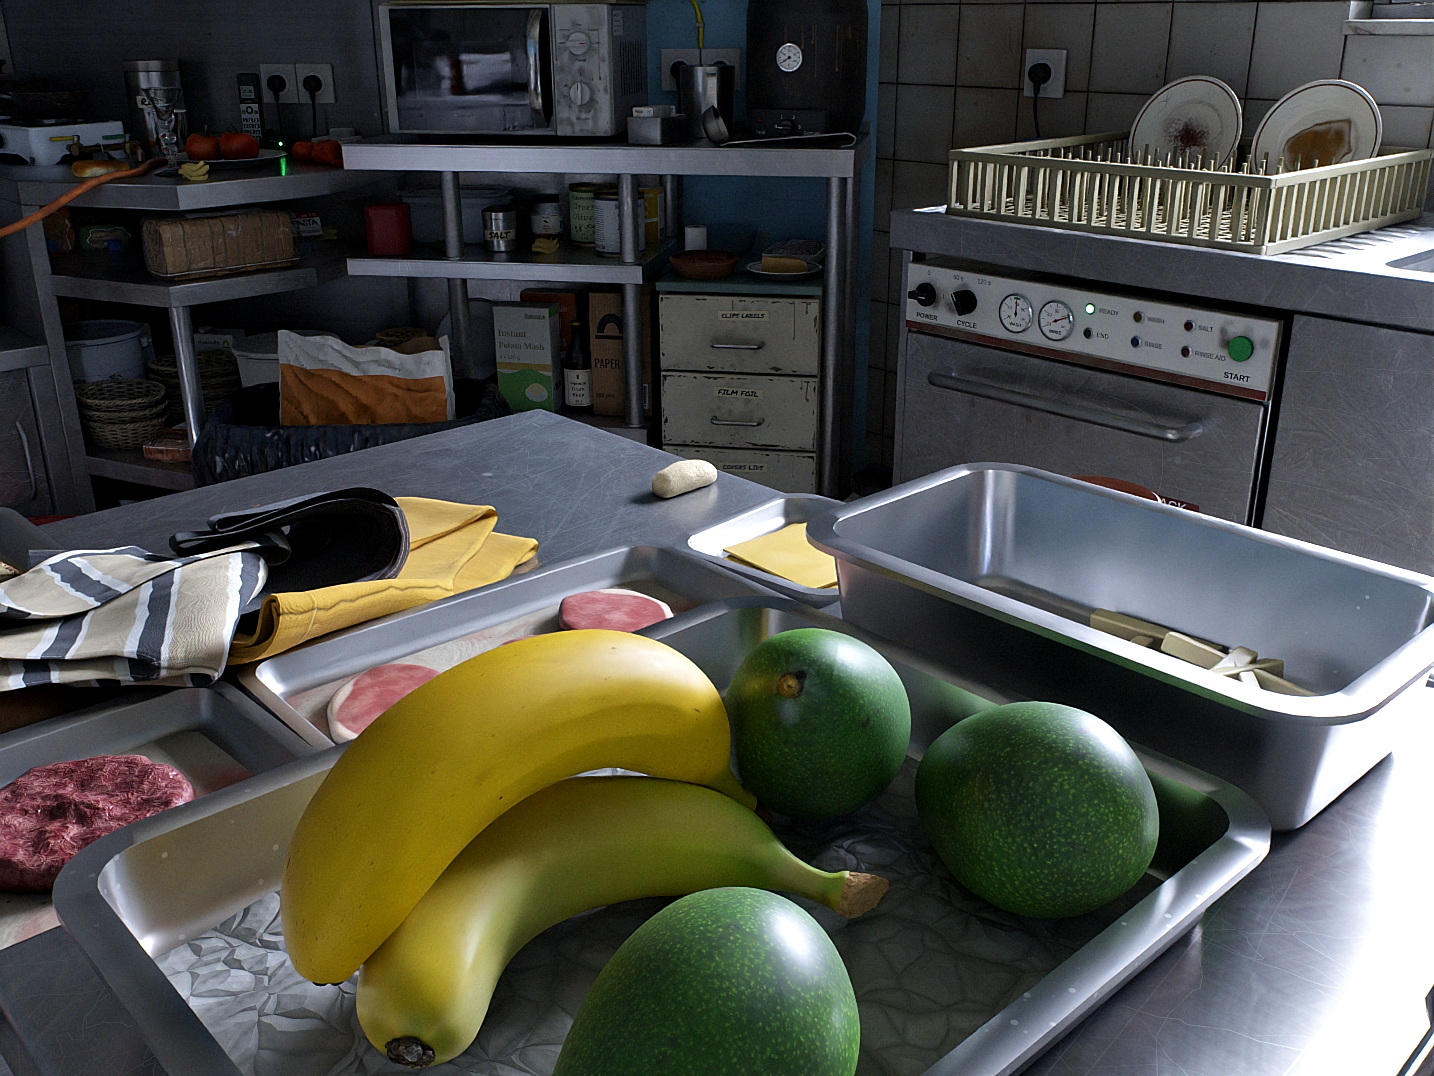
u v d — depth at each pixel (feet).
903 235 6.596
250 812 1.496
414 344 8.098
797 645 1.461
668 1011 1.045
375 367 7.849
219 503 3.162
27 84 9.479
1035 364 6.288
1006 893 1.381
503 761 1.261
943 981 1.366
